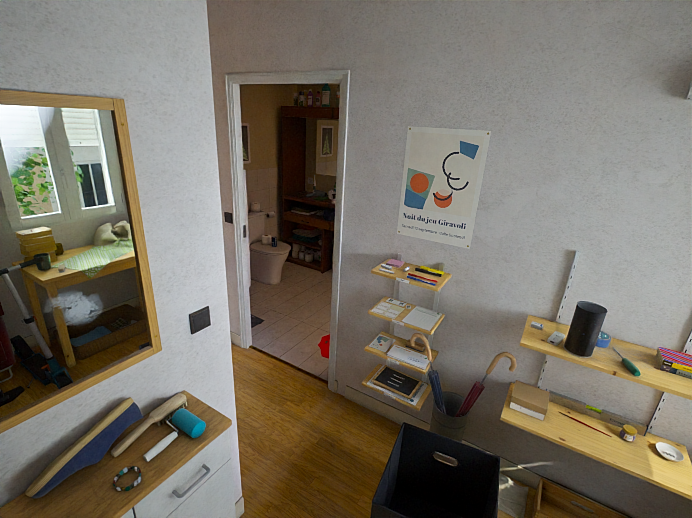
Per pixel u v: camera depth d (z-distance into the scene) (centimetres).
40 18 74.7
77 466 93.0
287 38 202.8
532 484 197.3
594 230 151.2
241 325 298.3
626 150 138.6
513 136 157.4
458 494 178.4
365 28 178.4
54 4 76.0
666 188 135.5
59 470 89.7
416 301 205.5
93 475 96.0
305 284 429.6
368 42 179.5
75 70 81.7
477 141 165.4
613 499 177.5
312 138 466.2
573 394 173.9
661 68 127.4
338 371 254.1
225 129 247.5
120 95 90.7
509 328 181.5
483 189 169.9
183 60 102.3
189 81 105.2
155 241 107.5
